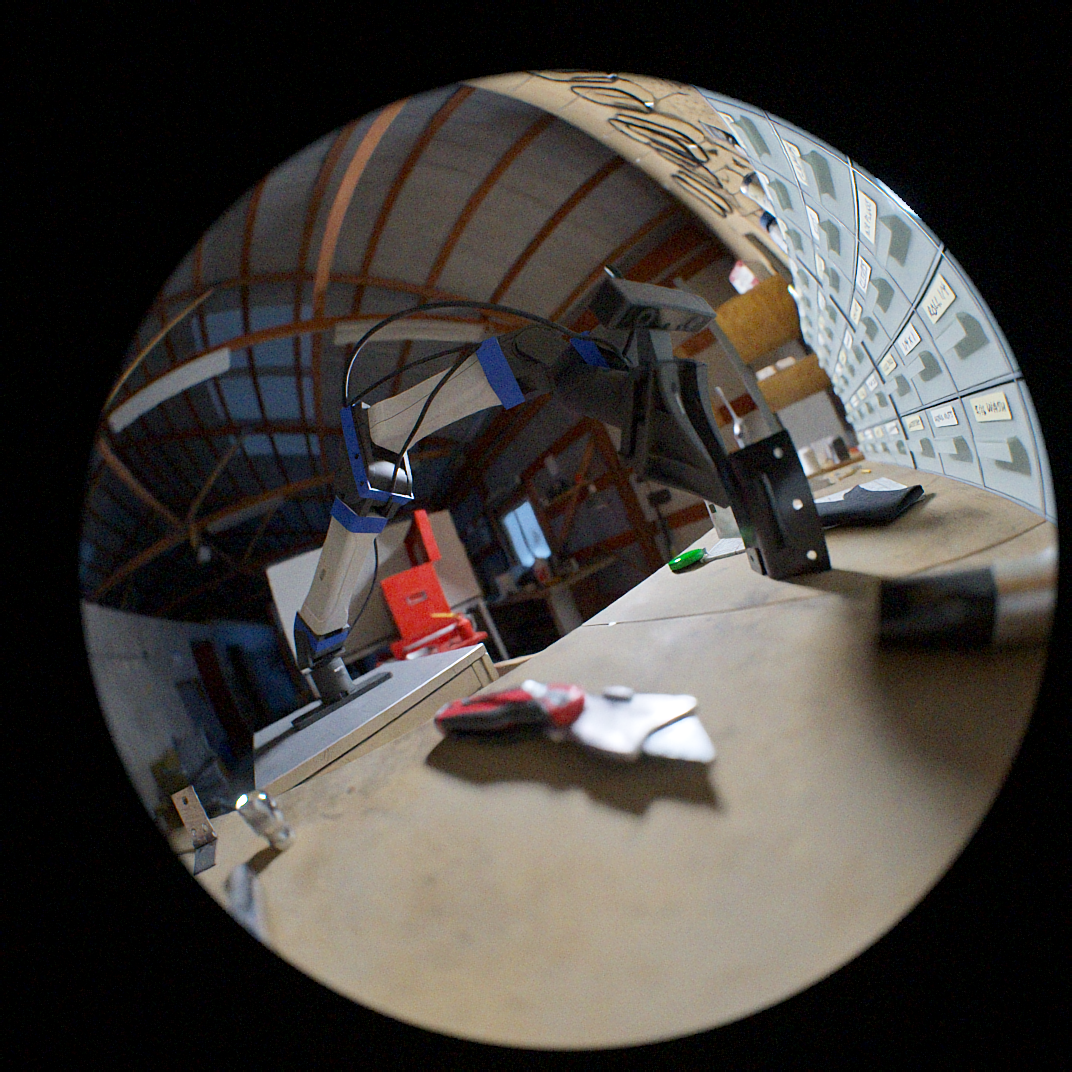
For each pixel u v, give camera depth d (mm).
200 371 482
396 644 1349
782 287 569
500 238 1374
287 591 1474
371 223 808
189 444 1532
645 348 189
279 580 1444
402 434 288
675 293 155
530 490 3638
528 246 1475
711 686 112
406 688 317
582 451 2887
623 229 1358
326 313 1452
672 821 57
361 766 134
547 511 3534
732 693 100
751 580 207
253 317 936
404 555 2139
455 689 354
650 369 175
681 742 77
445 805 90
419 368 2658
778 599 154
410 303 1785
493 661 2754
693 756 79
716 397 1788
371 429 271
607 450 2464
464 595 2396
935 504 106
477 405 294
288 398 2199
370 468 265
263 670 4523
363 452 262
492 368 254
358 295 1432
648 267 1548
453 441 4206
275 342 1391
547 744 120
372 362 2328
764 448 159
